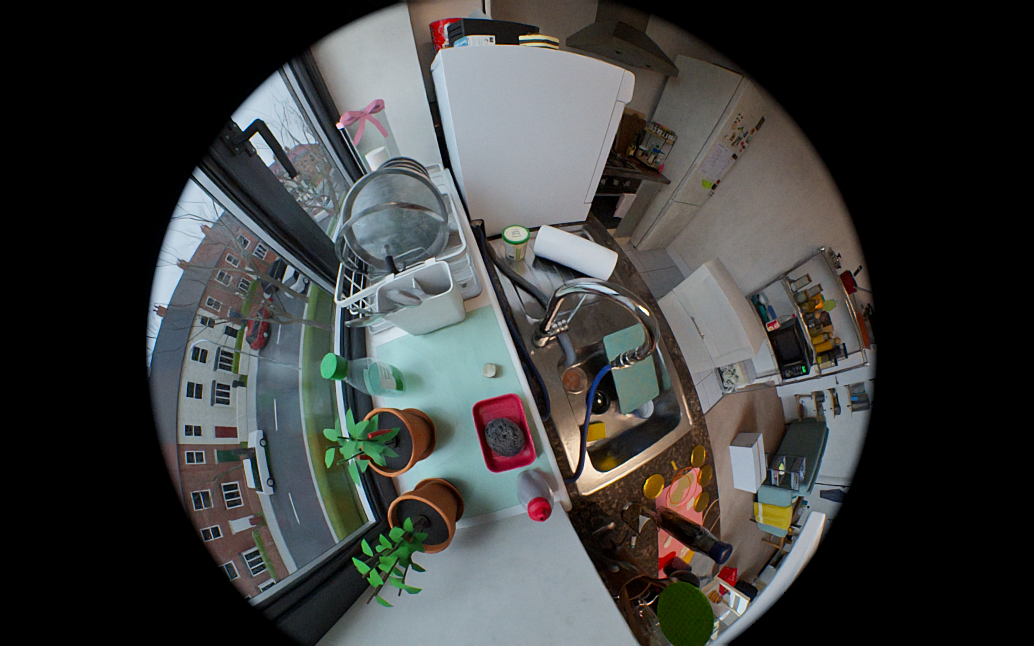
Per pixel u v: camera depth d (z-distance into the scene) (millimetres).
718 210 985
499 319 373
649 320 212
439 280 297
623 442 554
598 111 254
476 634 56
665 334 550
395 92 219
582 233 679
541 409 487
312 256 225
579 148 371
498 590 110
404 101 261
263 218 105
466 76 150
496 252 631
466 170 380
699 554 289
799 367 501
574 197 559
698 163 664
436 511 200
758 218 638
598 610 62
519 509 272
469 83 167
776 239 557
